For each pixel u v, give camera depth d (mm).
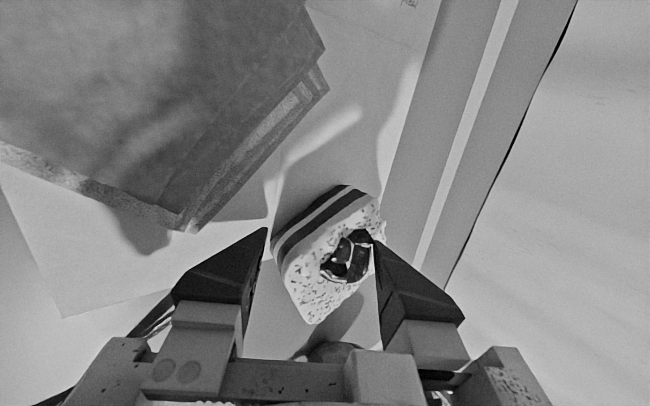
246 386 81
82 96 77
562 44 288
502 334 432
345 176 180
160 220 108
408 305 103
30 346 112
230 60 95
